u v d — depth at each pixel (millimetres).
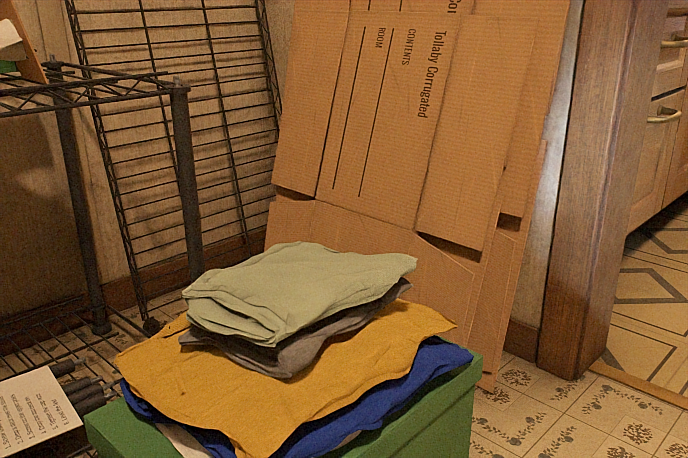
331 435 482
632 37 701
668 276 1187
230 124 1070
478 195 784
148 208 1065
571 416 805
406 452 586
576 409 818
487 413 812
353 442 528
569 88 769
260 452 433
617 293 1123
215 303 534
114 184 1007
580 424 790
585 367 891
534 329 898
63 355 858
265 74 1175
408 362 520
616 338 981
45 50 873
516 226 803
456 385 620
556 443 758
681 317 1042
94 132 960
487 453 742
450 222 811
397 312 592
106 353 948
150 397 503
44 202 931
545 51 737
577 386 865
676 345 961
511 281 814
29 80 687
